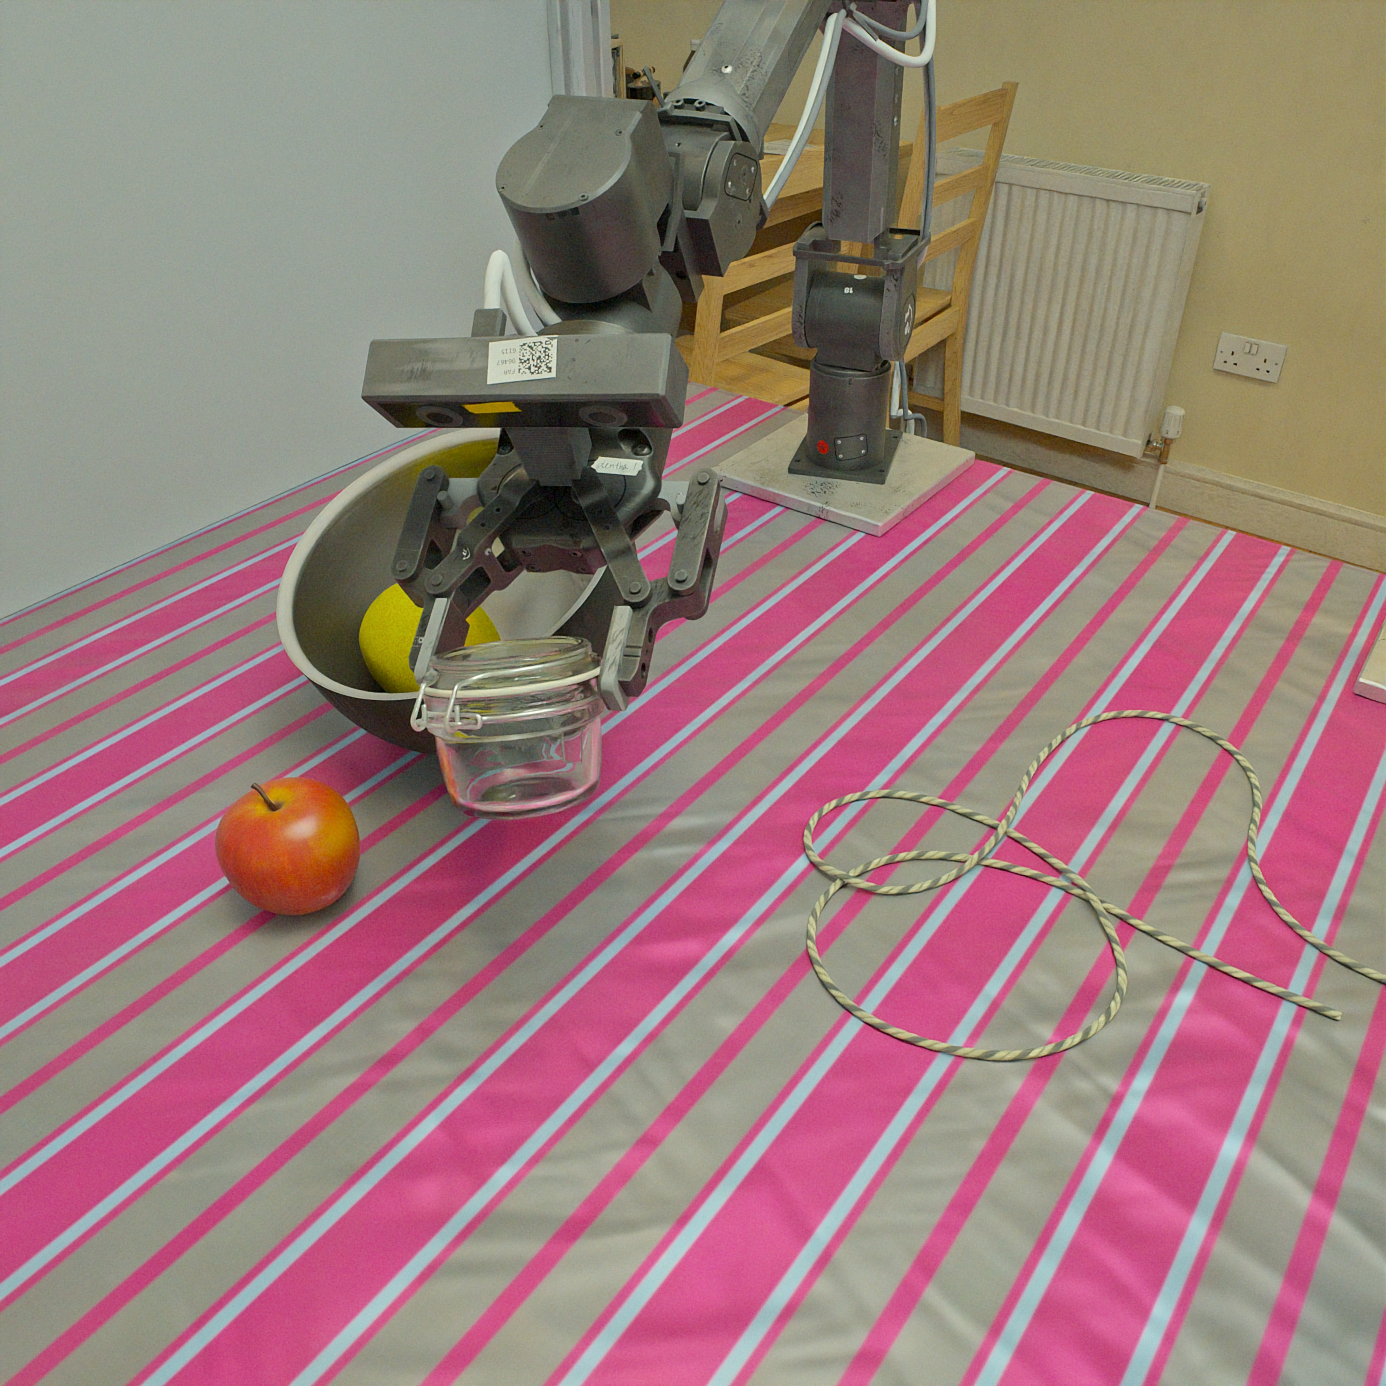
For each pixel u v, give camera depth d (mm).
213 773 656
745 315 2616
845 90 774
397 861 597
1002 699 709
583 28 978
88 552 827
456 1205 443
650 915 566
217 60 776
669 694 715
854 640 763
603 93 1025
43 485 783
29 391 754
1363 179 2240
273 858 526
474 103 963
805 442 979
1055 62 2496
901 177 2847
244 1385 388
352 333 947
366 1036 508
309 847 531
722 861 596
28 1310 408
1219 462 2687
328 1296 414
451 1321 407
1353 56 2153
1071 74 2488
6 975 535
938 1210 440
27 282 728
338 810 548
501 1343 401
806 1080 489
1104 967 537
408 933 557
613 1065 496
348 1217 439
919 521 899
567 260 484
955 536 879
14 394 746
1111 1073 490
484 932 558
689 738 680
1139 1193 445
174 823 621
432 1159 459
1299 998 516
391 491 697
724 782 647
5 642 768
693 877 587
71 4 690
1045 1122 471
